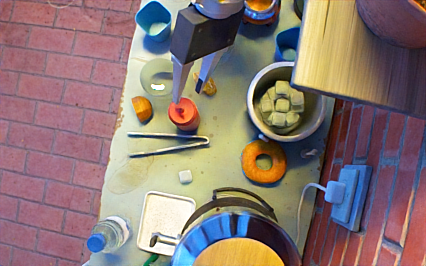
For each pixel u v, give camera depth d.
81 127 1.894
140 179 1.009
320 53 0.371
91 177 1.900
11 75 1.909
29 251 1.949
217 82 0.980
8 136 1.929
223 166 0.990
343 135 0.860
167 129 0.997
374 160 0.651
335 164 0.879
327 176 0.928
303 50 0.372
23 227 1.945
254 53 0.968
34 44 1.891
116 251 1.025
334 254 0.761
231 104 0.980
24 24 1.892
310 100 0.903
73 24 1.869
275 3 0.856
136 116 1.002
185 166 0.998
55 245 1.934
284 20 0.957
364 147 0.712
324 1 0.367
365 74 0.368
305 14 0.371
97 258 1.030
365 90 0.369
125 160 1.010
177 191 1.003
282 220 0.984
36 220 1.936
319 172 0.970
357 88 0.369
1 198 1.947
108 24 1.855
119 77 1.864
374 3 0.311
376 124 0.670
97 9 1.857
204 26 0.629
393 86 0.366
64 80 1.888
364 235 0.638
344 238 0.724
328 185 0.721
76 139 1.897
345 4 0.365
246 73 0.973
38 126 1.912
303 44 0.372
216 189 0.988
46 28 1.881
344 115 0.878
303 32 0.371
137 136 1.004
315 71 0.372
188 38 0.636
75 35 1.873
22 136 1.920
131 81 0.998
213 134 0.988
